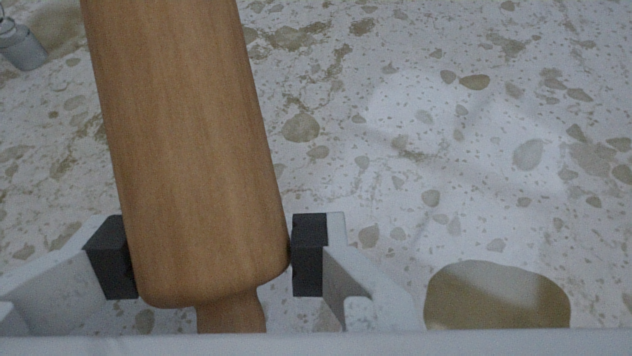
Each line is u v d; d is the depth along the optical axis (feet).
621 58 0.804
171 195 0.263
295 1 0.913
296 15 0.887
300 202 0.636
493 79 0.776
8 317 0.225
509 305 0.548
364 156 0.682
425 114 0.731
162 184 0.264
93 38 0.287
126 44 0.271
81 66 0.806
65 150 0.695
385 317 0.221
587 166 0.667
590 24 0.861
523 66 0.795
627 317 0.538
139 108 0.268
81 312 0.294
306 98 0.754
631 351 0.173
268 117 0.730
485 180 0.655
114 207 0.634
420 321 0.538
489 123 0.718
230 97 0.291
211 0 0.297
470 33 0.849
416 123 0.720
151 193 0.265
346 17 0.881
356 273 0.255
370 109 0.738
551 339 0.180
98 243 0.291
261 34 0.853
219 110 0.281
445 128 0.713
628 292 0.556
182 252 0.261
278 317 0.542
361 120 0.725
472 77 0.780
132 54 0.270
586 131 0.707
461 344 0.178
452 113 0.731
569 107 0.737
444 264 0.579
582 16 0.876
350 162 0.676
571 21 0.867
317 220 0.317
